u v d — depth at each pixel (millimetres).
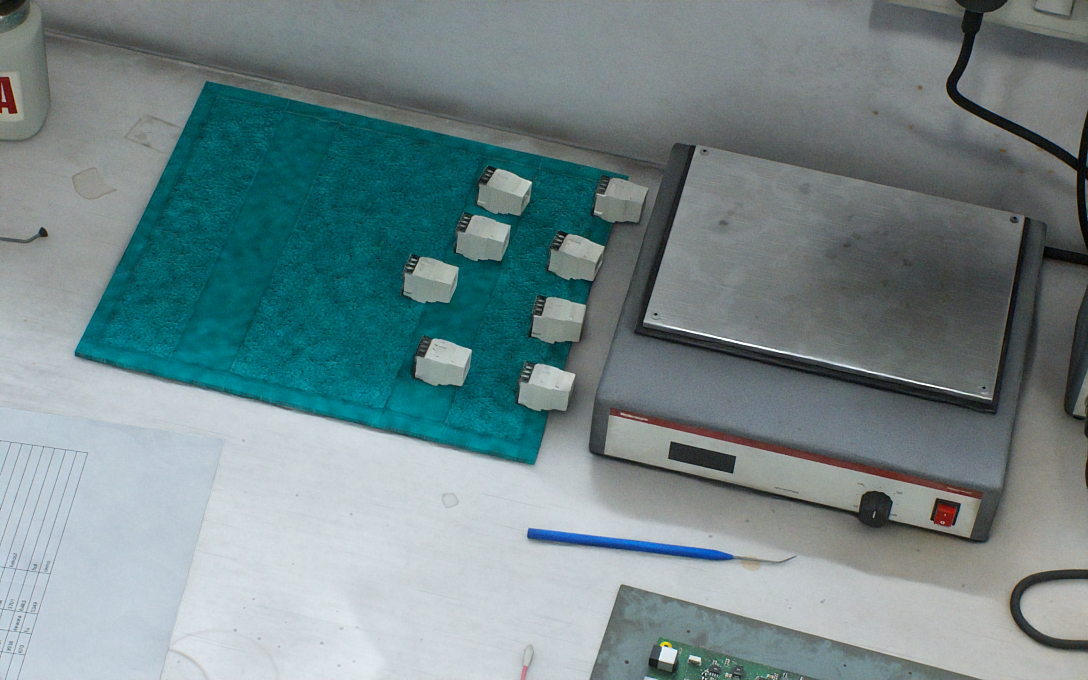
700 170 1608
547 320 1578
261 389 1555
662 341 1528
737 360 1522
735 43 1614
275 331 1584
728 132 1669
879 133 1640
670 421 1496
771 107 1645
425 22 1662
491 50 1666
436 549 1494
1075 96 1581
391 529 1501
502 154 1693
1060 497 1547
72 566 1469
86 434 1530
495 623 1464
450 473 1529
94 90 1713
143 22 1721
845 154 1659
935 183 1659
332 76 1716
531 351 1587
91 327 1577
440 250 1636
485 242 1617
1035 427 1580
